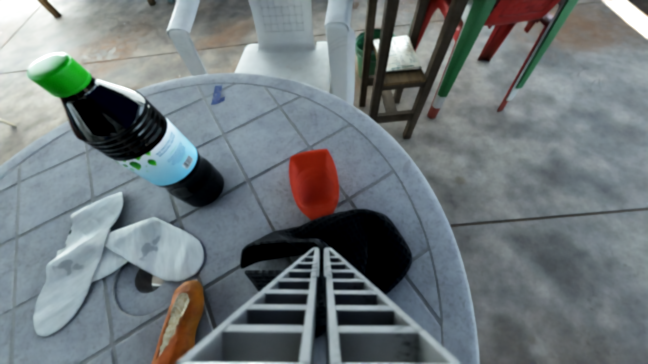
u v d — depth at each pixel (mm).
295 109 396
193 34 1823
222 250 295
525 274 883
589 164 1067
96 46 1854
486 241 949
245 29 1797
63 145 401
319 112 389
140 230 305
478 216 998
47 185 364
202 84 447
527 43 1473
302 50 949
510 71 1373
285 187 329
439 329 239
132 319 266
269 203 319
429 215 294
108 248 301
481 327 819
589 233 932
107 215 320
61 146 400
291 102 406
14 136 1452
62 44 1908
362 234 263
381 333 67
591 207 978
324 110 390
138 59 1727
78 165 377
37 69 153
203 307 258
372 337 67
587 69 1333
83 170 372
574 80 1303
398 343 67
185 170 252
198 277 283
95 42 1882
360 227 265
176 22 657
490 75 1371
